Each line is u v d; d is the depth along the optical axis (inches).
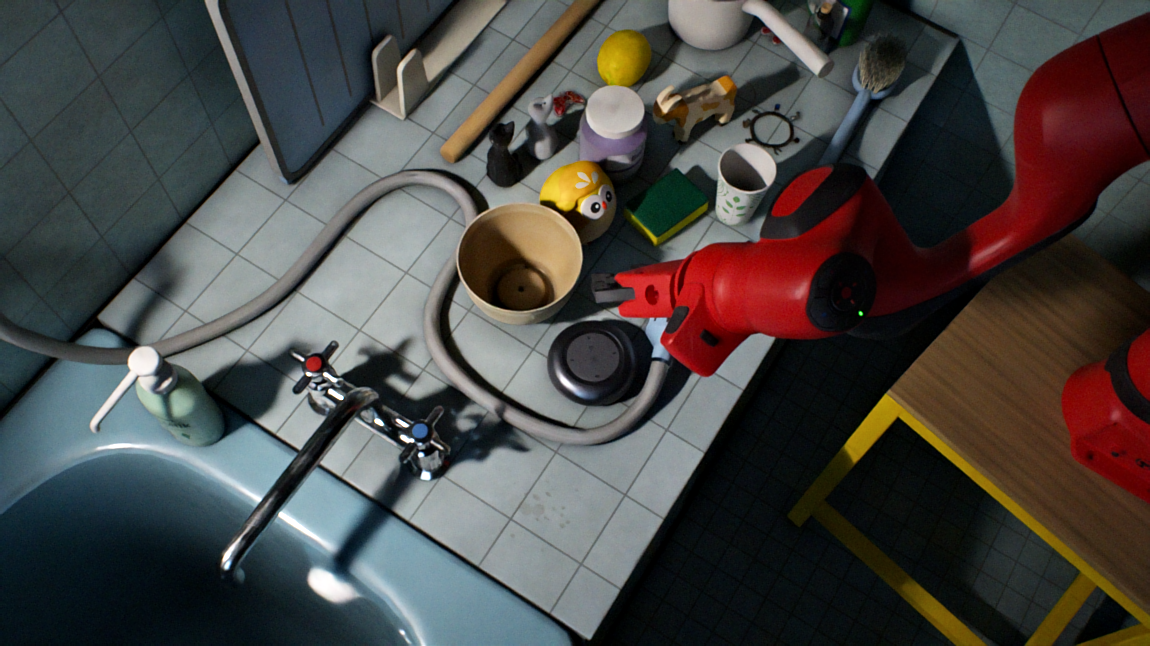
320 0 52.51
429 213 59.26
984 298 57.78
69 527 55.99
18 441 52.65
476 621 50.27
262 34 49.83
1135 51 31.94
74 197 49.73
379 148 60.84
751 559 77.16
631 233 59.43
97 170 50.15
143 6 47.23
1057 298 58.02
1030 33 63.59
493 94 61.48
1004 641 75.71
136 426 53.29
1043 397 55.53
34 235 48.71
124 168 51.77
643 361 56.25
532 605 50.90
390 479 52.88
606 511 52.80
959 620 76.15
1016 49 65.07
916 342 85.12
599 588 51.22
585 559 51.76
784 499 79.16
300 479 46.88
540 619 50.47
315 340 55.74
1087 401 53.46
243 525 45.79
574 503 52.88
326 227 57.61
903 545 78.20
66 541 56.67
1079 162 33.59
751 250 38.68
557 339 55.09
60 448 52.63
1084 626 76.46
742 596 76.02
